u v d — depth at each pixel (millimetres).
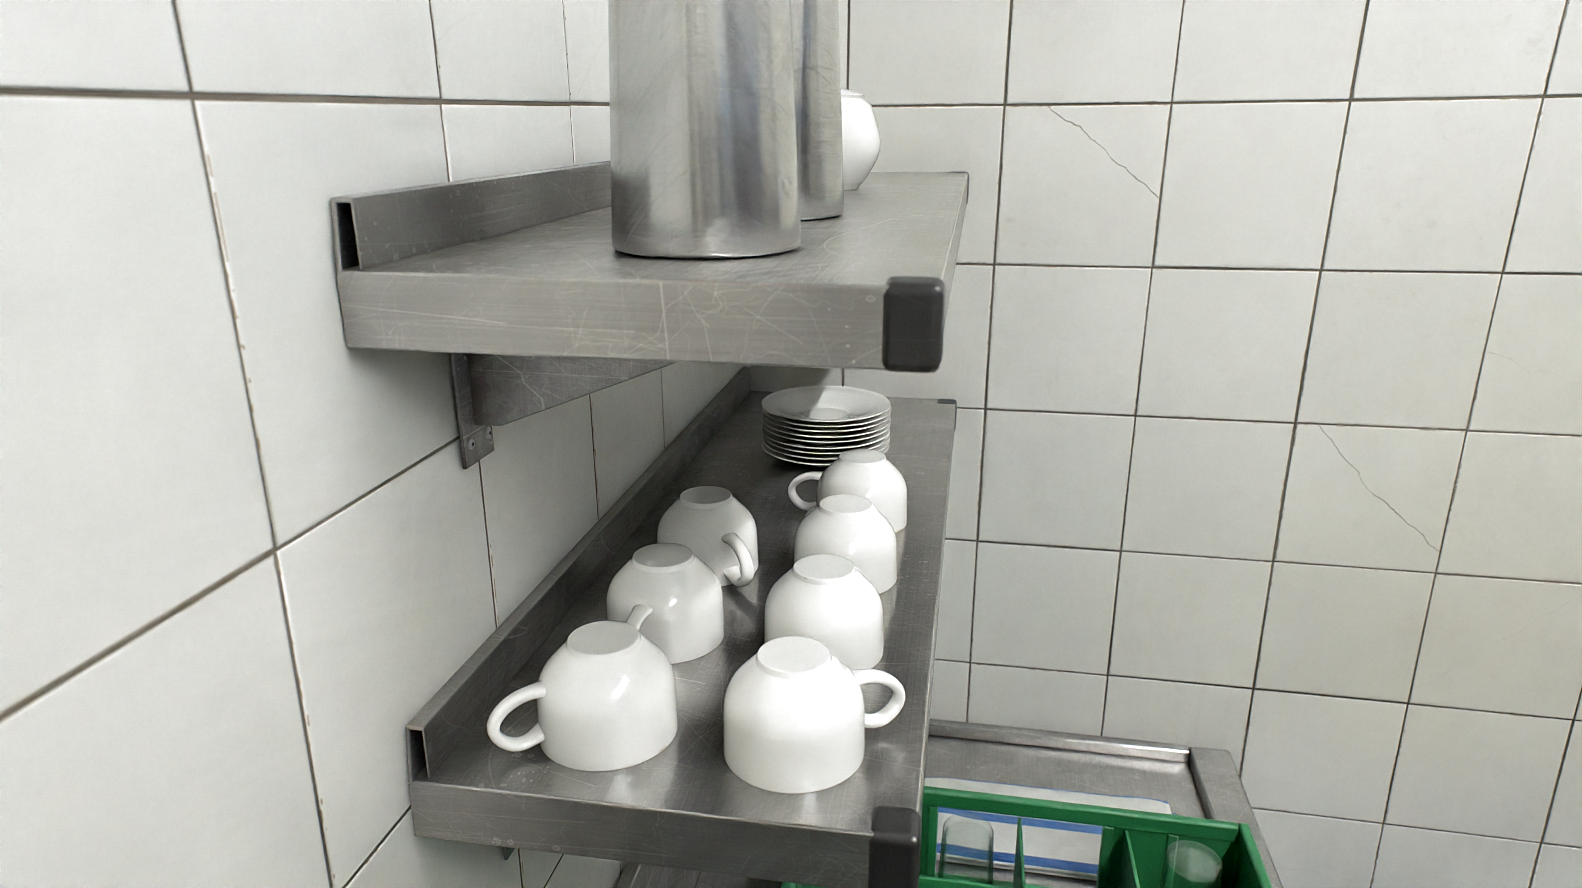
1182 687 1495
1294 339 1318
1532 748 1430
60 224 360
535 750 631
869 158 1002
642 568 731
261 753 478
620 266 522
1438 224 1248
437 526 623
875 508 848
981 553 1486
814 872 572
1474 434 1315
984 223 1341
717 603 745
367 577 553
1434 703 1435
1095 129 1282
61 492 366
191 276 419
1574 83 1181
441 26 599
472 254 565
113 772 396
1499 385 1292
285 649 490
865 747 632
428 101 591
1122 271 1329
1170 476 1401
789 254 564
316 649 513
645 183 538
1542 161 1209
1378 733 1463
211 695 444
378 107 541
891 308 464
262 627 473
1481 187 1228
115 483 388
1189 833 1162
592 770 610
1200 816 1394
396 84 556
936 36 1281
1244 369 1340
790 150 559
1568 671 1388
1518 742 1431
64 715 373
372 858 575
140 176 393
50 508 362
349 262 515
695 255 542
